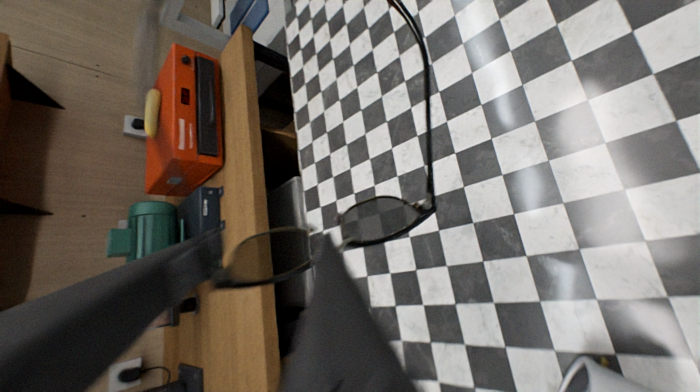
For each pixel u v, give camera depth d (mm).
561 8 322
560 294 301
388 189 470
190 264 138
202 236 145
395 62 482
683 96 252
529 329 318
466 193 380
